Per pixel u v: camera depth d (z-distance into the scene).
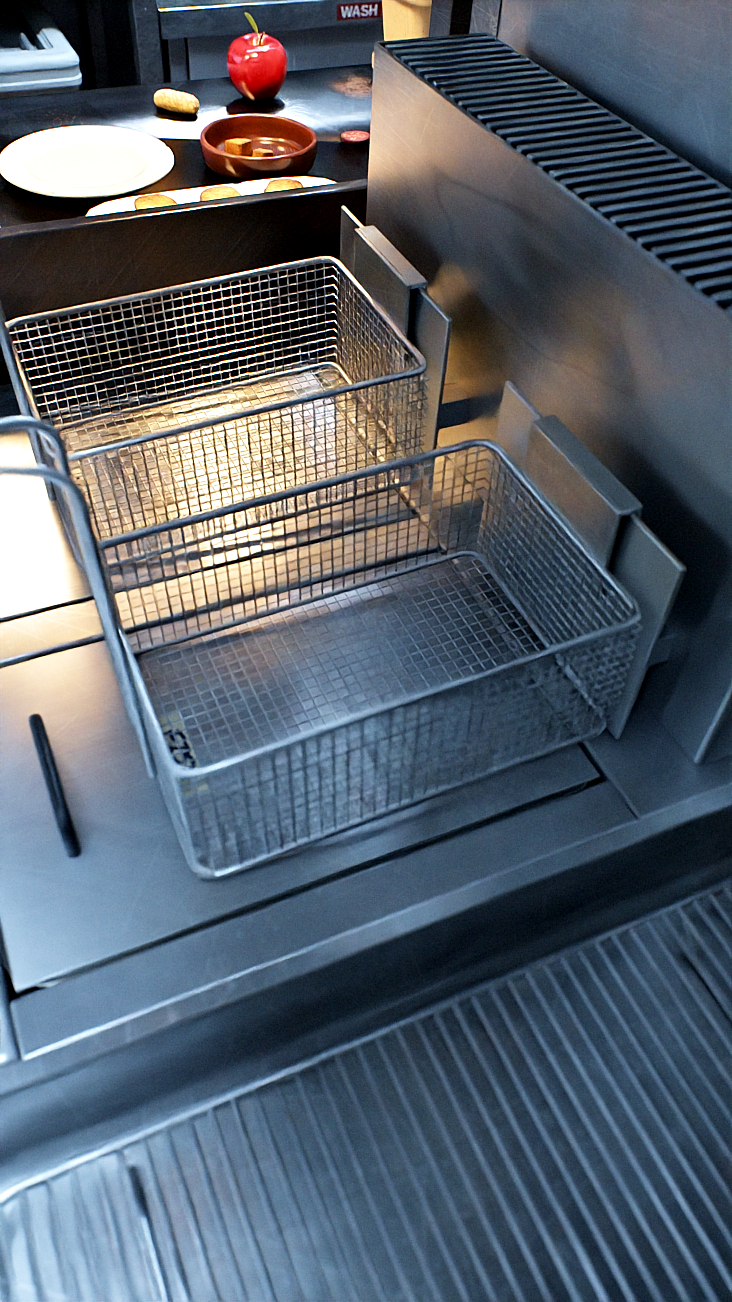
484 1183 0.479
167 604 0.737
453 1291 0.449
